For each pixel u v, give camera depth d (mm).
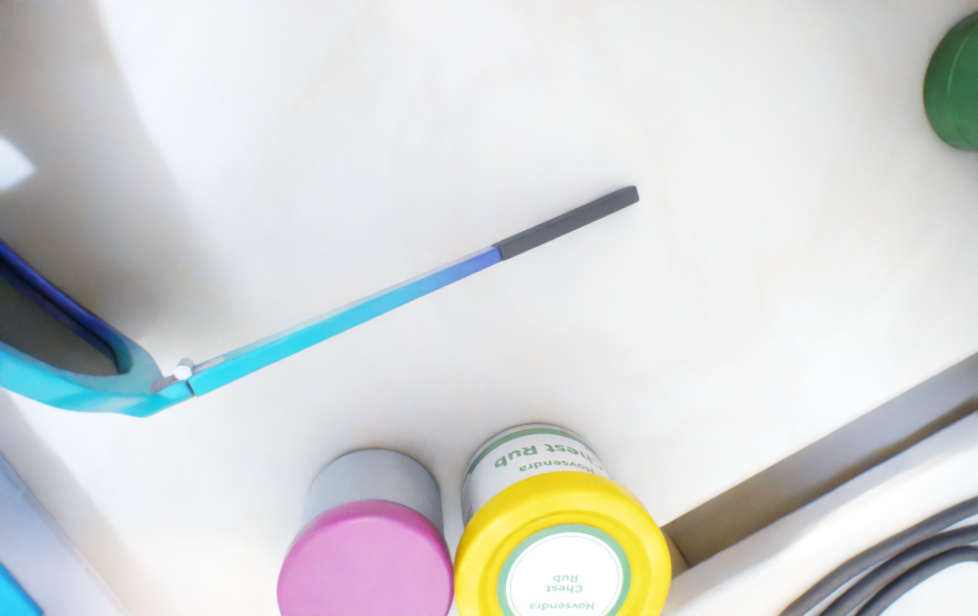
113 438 182
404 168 172
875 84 182
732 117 180
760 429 205
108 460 183
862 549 249
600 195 181
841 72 180
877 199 191
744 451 206
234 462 188
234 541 194
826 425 207
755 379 202
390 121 169
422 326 184
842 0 175
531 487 154
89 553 190
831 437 317
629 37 171
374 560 156
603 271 187
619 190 179
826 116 183
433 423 192
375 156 171
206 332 177
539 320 188
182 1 156
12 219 164
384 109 168
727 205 186
